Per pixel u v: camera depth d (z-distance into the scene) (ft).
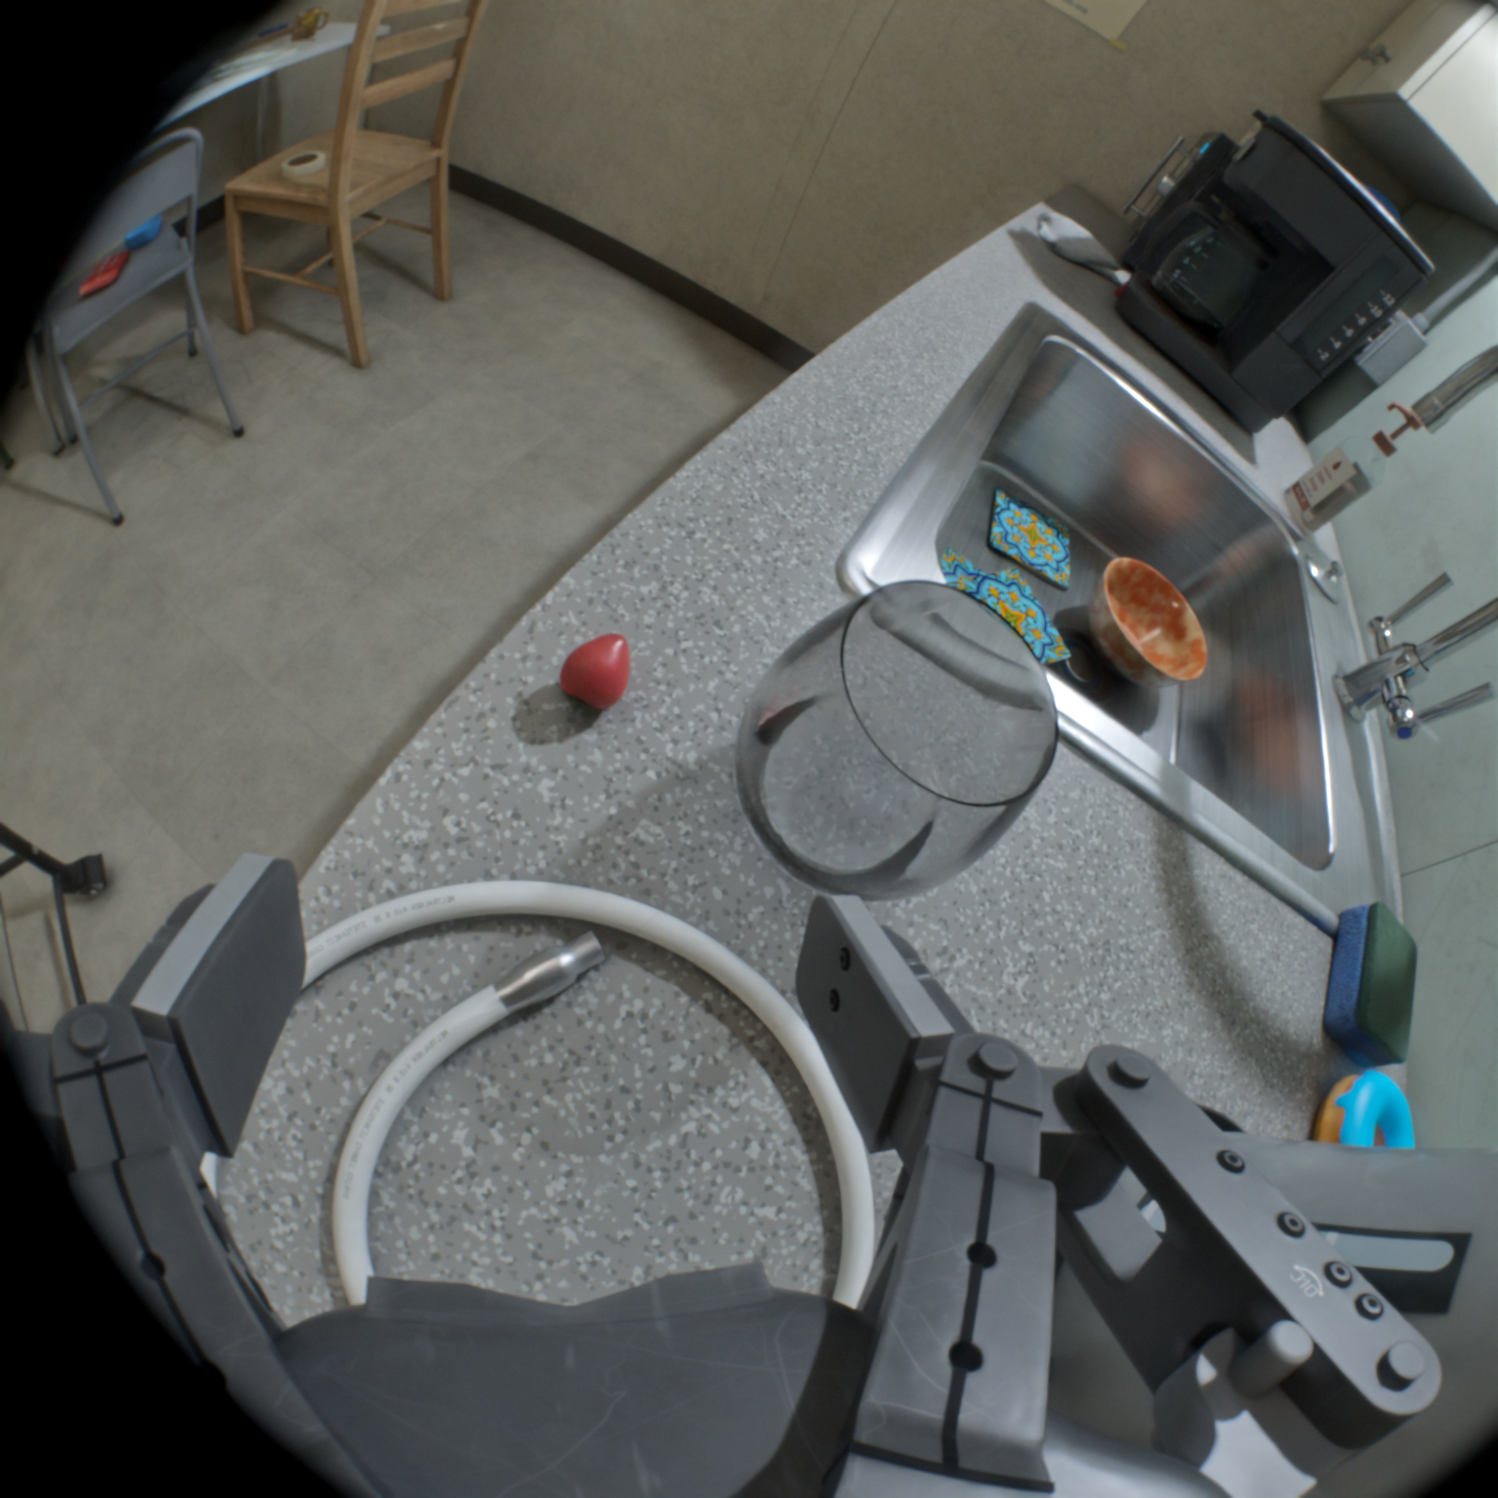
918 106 3.820
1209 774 1.907
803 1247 0.572
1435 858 1.414
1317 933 1.190
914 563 1.089
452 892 0.555
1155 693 2.220
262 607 2.952
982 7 3.059
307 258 4.006
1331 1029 1.061
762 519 0.989
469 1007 0.514
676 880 0.696
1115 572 2.147
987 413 1.450
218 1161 0.344
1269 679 1.895
